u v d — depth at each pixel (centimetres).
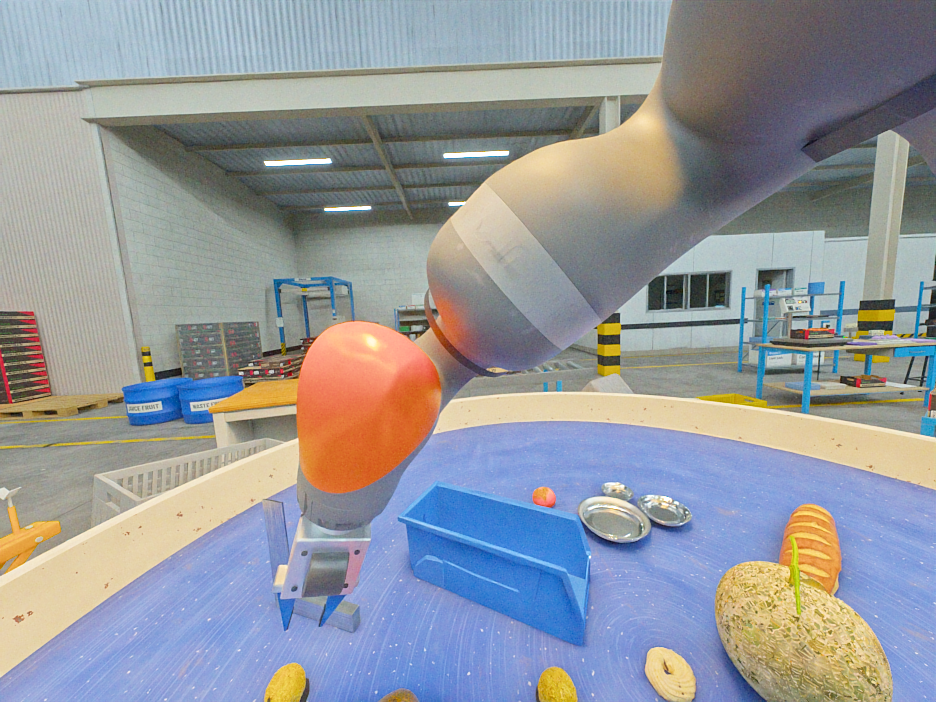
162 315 627.4
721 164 19.3
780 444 103.0
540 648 45.7
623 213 17.0
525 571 48.3
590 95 524.8
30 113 527.8
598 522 70.0
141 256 591.7
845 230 1176.9
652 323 775.5
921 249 772.4
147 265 602.3
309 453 26.2
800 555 54.3
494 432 129.3
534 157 18.3
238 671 44.7
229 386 430.6
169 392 429.9
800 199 1161.6
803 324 784.2
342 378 23.4
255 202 937.2
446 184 944.9
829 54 12.5
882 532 64.7
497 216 18.0
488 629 48.9
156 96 525.3
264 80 525.0
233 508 81.7
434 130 694.0
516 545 62.4
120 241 556.1
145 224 602.4
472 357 30.0
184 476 110.0
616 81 533.3
